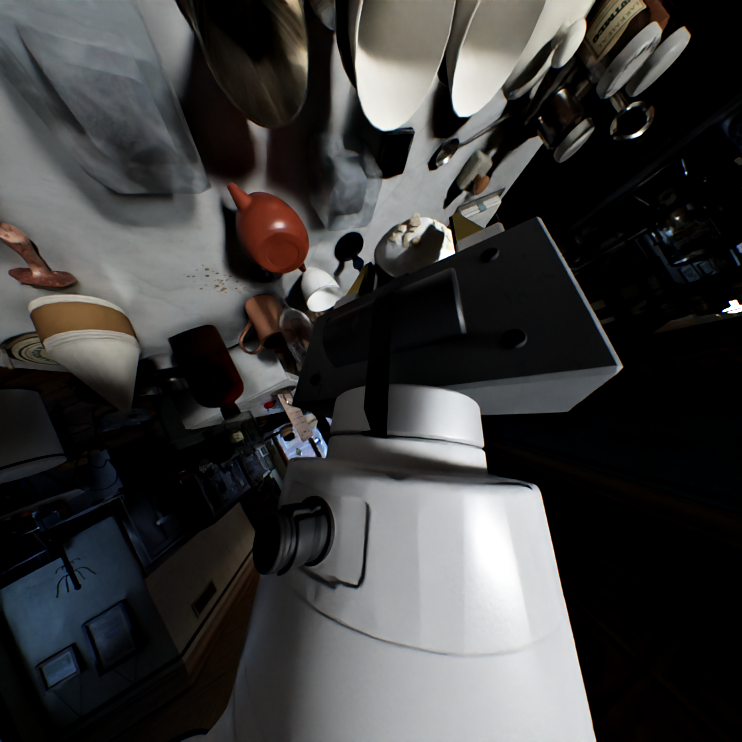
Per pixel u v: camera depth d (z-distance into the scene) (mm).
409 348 70
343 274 460
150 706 2353
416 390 54
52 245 177
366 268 144
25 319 219
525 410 68
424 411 51
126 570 2585
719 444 1310
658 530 1636
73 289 217
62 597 2462
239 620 3030
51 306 207
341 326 80
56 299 211
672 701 993
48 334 203
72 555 2525
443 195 376
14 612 2382
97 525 2598
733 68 607
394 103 144
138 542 2729
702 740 884
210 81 142
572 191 1072
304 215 279
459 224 103
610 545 1711
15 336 228
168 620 2622
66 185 152
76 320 214
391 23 125
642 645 1186
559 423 2421
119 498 2772
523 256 60
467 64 155
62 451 1251
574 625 1401
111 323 238
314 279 359
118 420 1968
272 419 5216
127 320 264
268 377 512
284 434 828
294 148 203
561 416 2350
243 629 2833
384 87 140
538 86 237
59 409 1556
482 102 164
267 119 135
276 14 109
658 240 957
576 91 279
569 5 149
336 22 110
